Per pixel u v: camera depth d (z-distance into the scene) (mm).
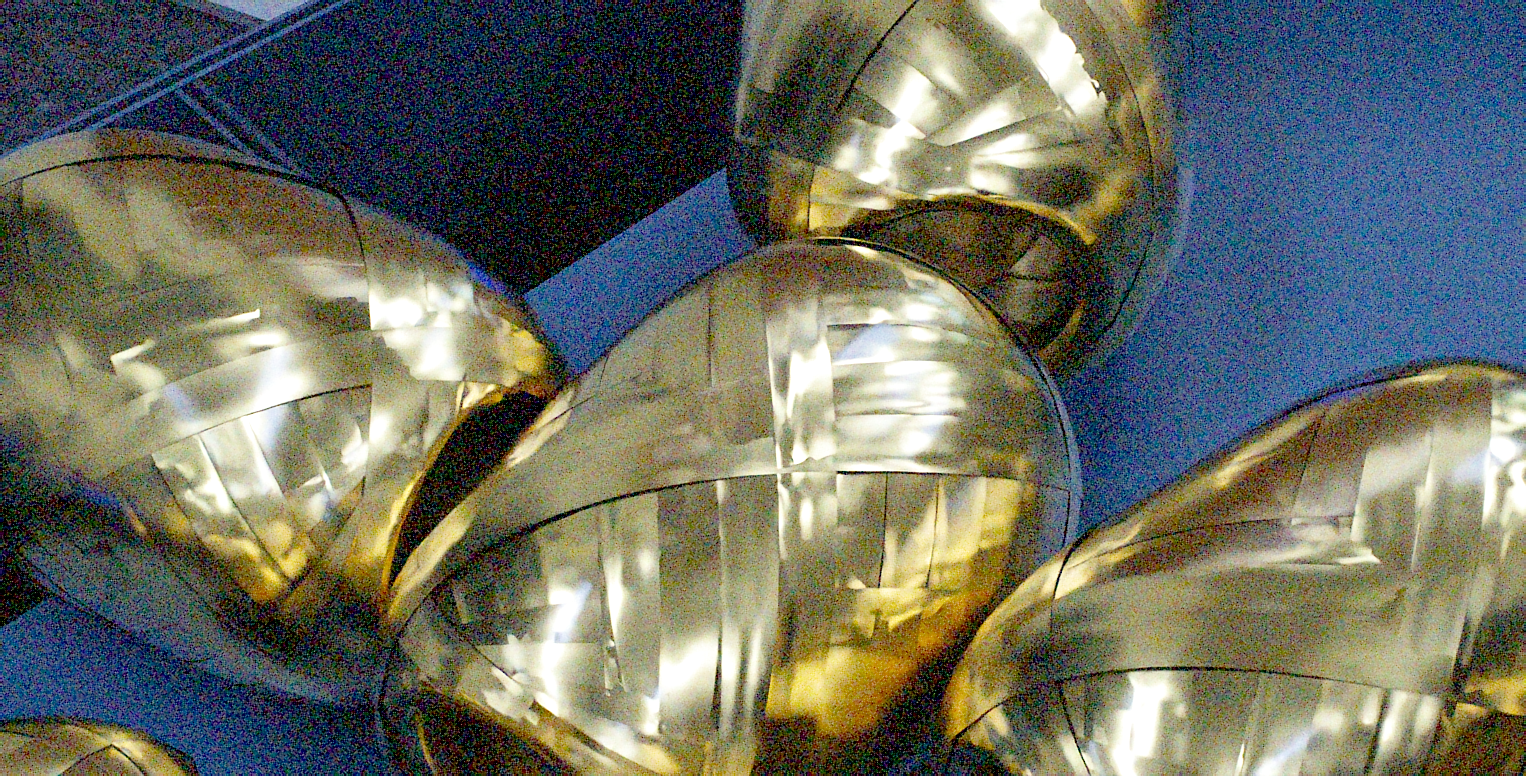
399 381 330
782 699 311
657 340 329
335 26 462
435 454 331
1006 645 307
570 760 308
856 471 319
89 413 336
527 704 308
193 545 332
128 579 339
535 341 342
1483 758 300
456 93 481
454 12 474
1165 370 381
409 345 332
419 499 331
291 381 330
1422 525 304
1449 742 299
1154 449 374
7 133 856
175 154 352
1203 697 296
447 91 480
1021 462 328
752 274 333
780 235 358
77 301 339
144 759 306
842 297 329
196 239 340
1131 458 373
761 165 359
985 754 305
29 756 302
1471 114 404
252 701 362
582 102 497
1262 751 295
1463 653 300
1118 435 376
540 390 341
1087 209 352
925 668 321
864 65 354
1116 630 301
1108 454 374
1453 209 394
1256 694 296
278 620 333
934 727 318
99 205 345
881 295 330
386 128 477
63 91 866
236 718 360
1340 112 406
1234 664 297
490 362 336
